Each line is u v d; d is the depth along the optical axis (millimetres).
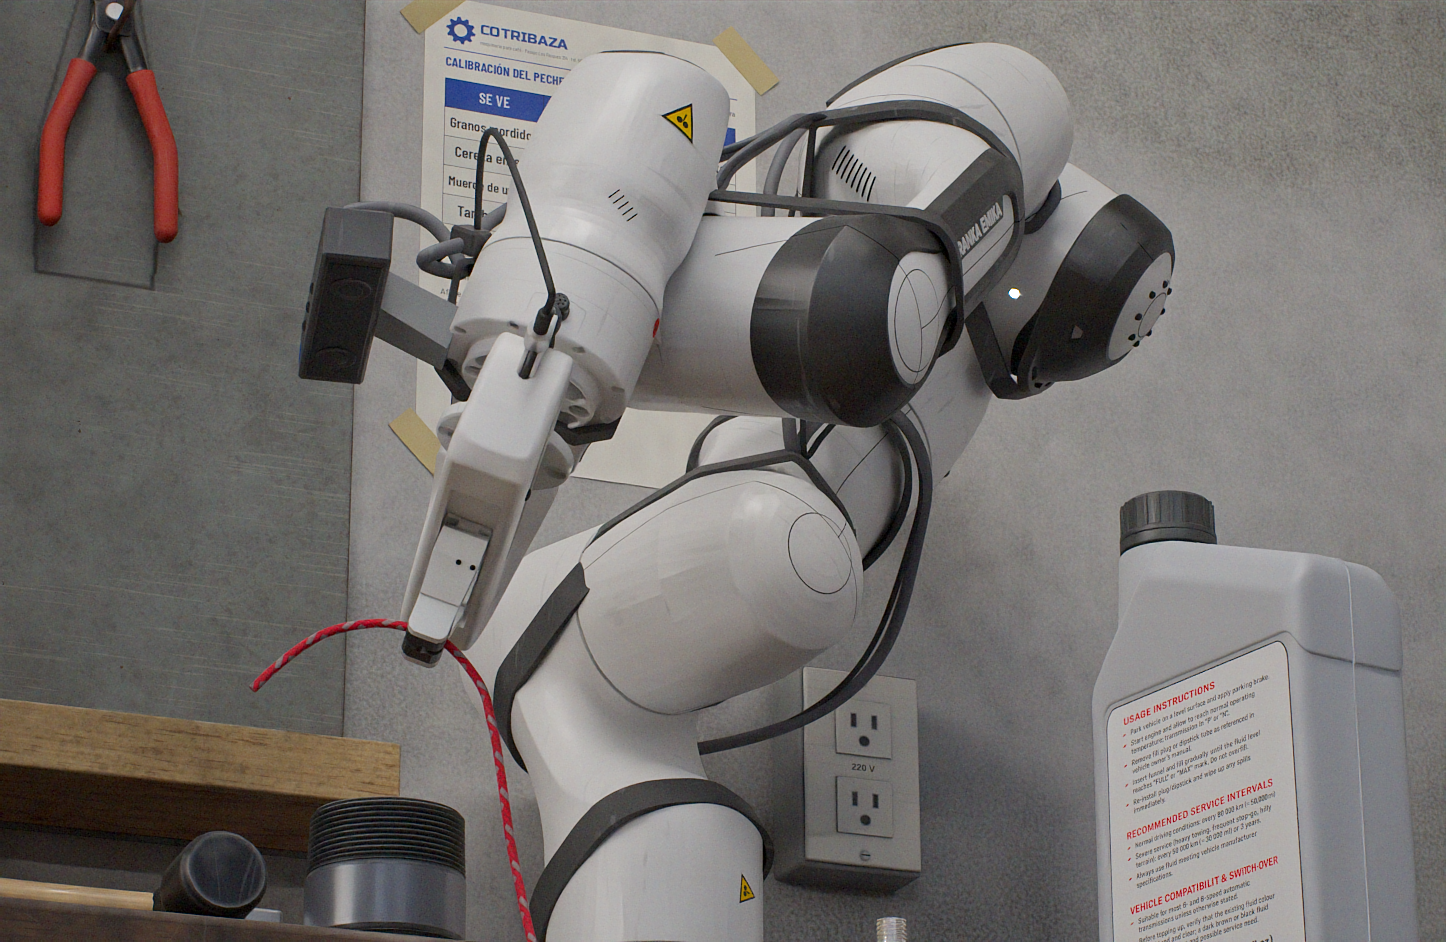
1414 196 2680
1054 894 2400
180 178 2304
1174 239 2593
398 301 1850
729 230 1927
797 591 2054
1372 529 2577
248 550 2243
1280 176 2643
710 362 1914
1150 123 2617
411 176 2396
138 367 2255
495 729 1781
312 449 2279
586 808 2072
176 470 2243
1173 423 2545
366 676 2278
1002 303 2275
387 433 2334
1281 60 2675
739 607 2052
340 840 1530
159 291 2275
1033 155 2166
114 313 2260
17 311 2238
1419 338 2642
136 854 2192
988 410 2496
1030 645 2451
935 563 2445
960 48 2199
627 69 1895
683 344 1917
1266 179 2638
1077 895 2406
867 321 1880
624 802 2061
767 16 2531
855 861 2307
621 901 2045
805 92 2523
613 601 2099
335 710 2231
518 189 1746
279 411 2279
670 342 1920
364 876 1520
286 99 2347
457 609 1788
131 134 2301
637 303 1853
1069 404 2520
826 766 2321
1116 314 2259
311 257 2319
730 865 2066
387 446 2331
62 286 2254
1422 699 2548
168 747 2080
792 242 1899
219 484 2250
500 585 1907
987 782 2408
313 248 2321
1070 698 2449
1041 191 2192
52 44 2301
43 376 2231
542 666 2132
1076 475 2505
